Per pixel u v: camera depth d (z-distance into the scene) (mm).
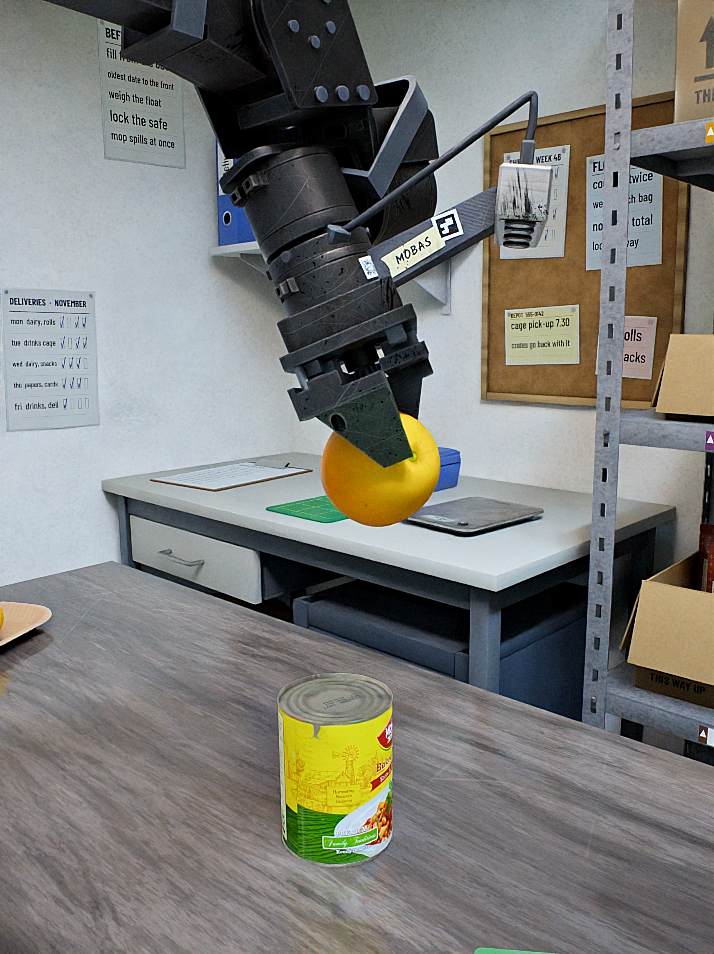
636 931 451
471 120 1752
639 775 615
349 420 390
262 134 463
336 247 413
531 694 1359
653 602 1143
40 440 1776
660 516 1483
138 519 1835
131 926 460
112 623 957
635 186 1503
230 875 506
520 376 1740
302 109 398
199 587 2133
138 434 1950
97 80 1767
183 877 504
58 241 1750
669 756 642
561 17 1572
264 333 2190
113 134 1808
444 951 440
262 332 2184
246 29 382
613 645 1681
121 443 1920
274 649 875
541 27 1605
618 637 1670
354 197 448
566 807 576
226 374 2116
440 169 1828
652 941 443
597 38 1527
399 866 513
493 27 1681
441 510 1435
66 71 1714
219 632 926
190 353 2029
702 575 1277
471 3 1710
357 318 400
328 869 511
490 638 1171
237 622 958
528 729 692
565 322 1645
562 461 1709
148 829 554
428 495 435
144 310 1922
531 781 611
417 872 507
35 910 472
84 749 663
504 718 712
